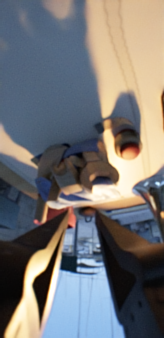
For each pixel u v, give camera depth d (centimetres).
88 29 9.8
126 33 10.1
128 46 11.3
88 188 14.4
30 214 193.6
